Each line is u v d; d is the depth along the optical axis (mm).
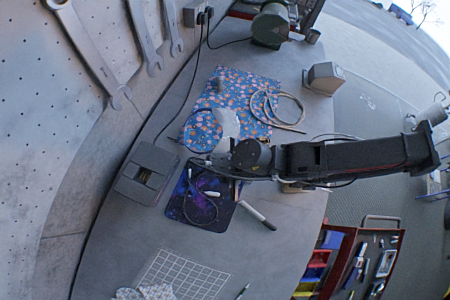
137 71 426
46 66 166
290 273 341
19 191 156
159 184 403
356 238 452
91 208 392
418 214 1039
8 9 70
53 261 223
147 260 356
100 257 342
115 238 381
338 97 1840
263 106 610
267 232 412
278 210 445
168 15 367
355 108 1777
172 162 433
